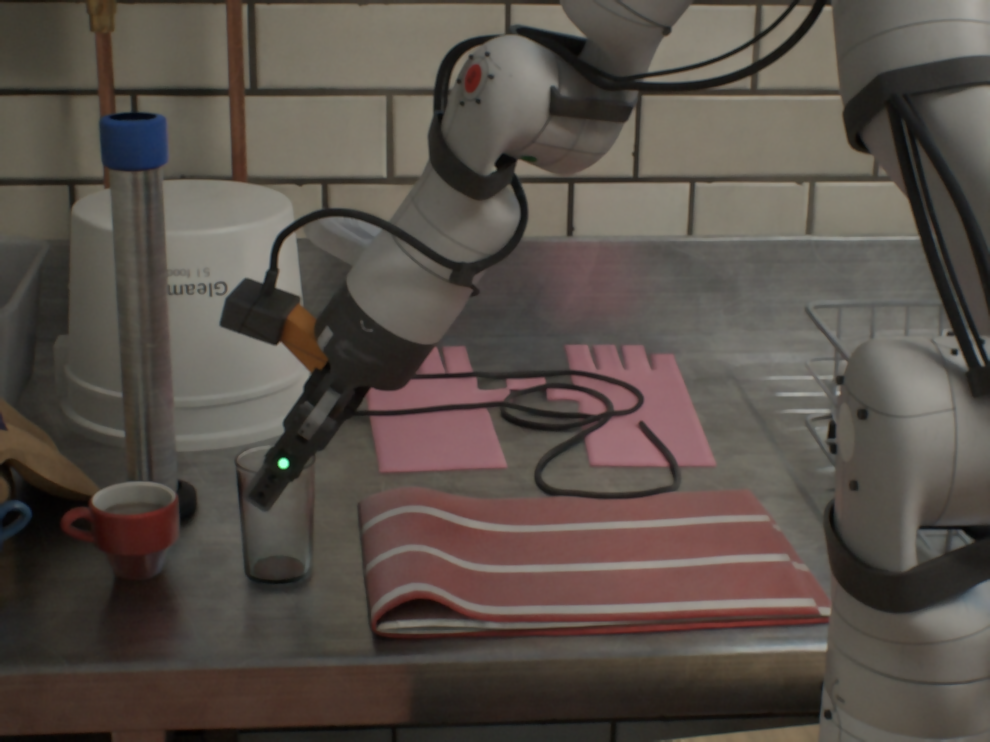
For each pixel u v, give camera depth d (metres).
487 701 1.140
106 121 1.230
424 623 1.152
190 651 1.131
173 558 1.261
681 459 1.450
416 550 1.223
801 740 1.110
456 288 1.112
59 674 1.107
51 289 1.706
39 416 1.526
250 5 1.648
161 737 1.153
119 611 1.182
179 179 1.697
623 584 1.217
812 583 1.231
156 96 1.669
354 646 1.141
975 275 0.858
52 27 1.639
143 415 1.300
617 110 1.057
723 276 1.760
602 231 1.751
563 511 1.337
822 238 1.757
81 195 1.694
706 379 1.645
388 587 1.172
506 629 1.161
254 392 1.470
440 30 1.671
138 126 1.224
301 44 1.664
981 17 0.852
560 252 1.738
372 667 1.125
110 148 1.232
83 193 1.694
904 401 0.798
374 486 1.392
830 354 1.725
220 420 1.463
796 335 1.776
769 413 1.580
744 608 1.184
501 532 1.298
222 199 1.517
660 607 1.183
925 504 0.809
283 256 1.482
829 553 0.865
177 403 1.447
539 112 1.042
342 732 1.915
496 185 1.072
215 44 1.657
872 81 0.854
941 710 0.842
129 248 1.258
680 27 1.689
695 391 1.614
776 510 1.359
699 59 1.701
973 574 0.828
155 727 1.126
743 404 1.583
